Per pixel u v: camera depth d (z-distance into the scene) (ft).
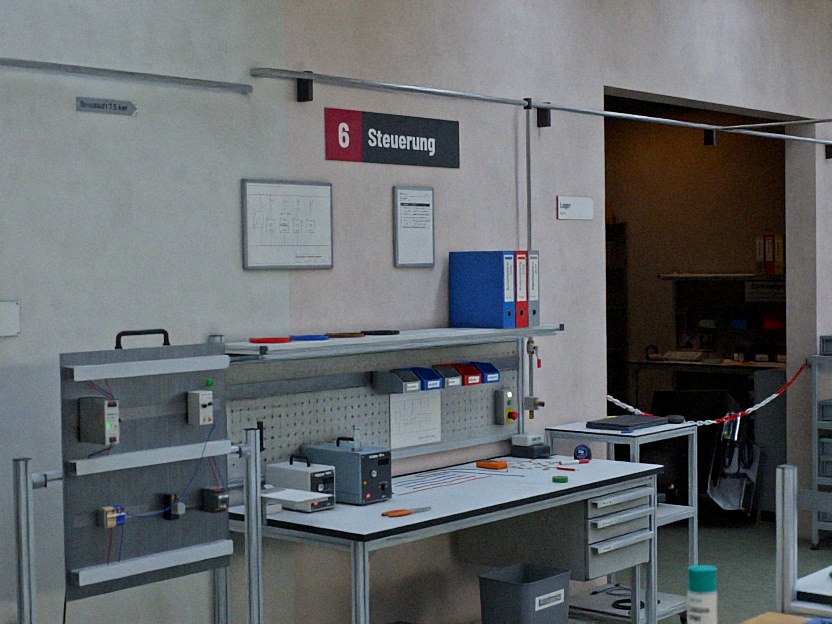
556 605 17.183
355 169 17.642
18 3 13.933
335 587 17.460
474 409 19.340
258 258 16.364
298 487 15.546
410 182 18.434
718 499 28.855
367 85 17.468
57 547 14.363
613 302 41.277
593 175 21.657
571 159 21.205
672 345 39.813
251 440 14.709
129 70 14.979
